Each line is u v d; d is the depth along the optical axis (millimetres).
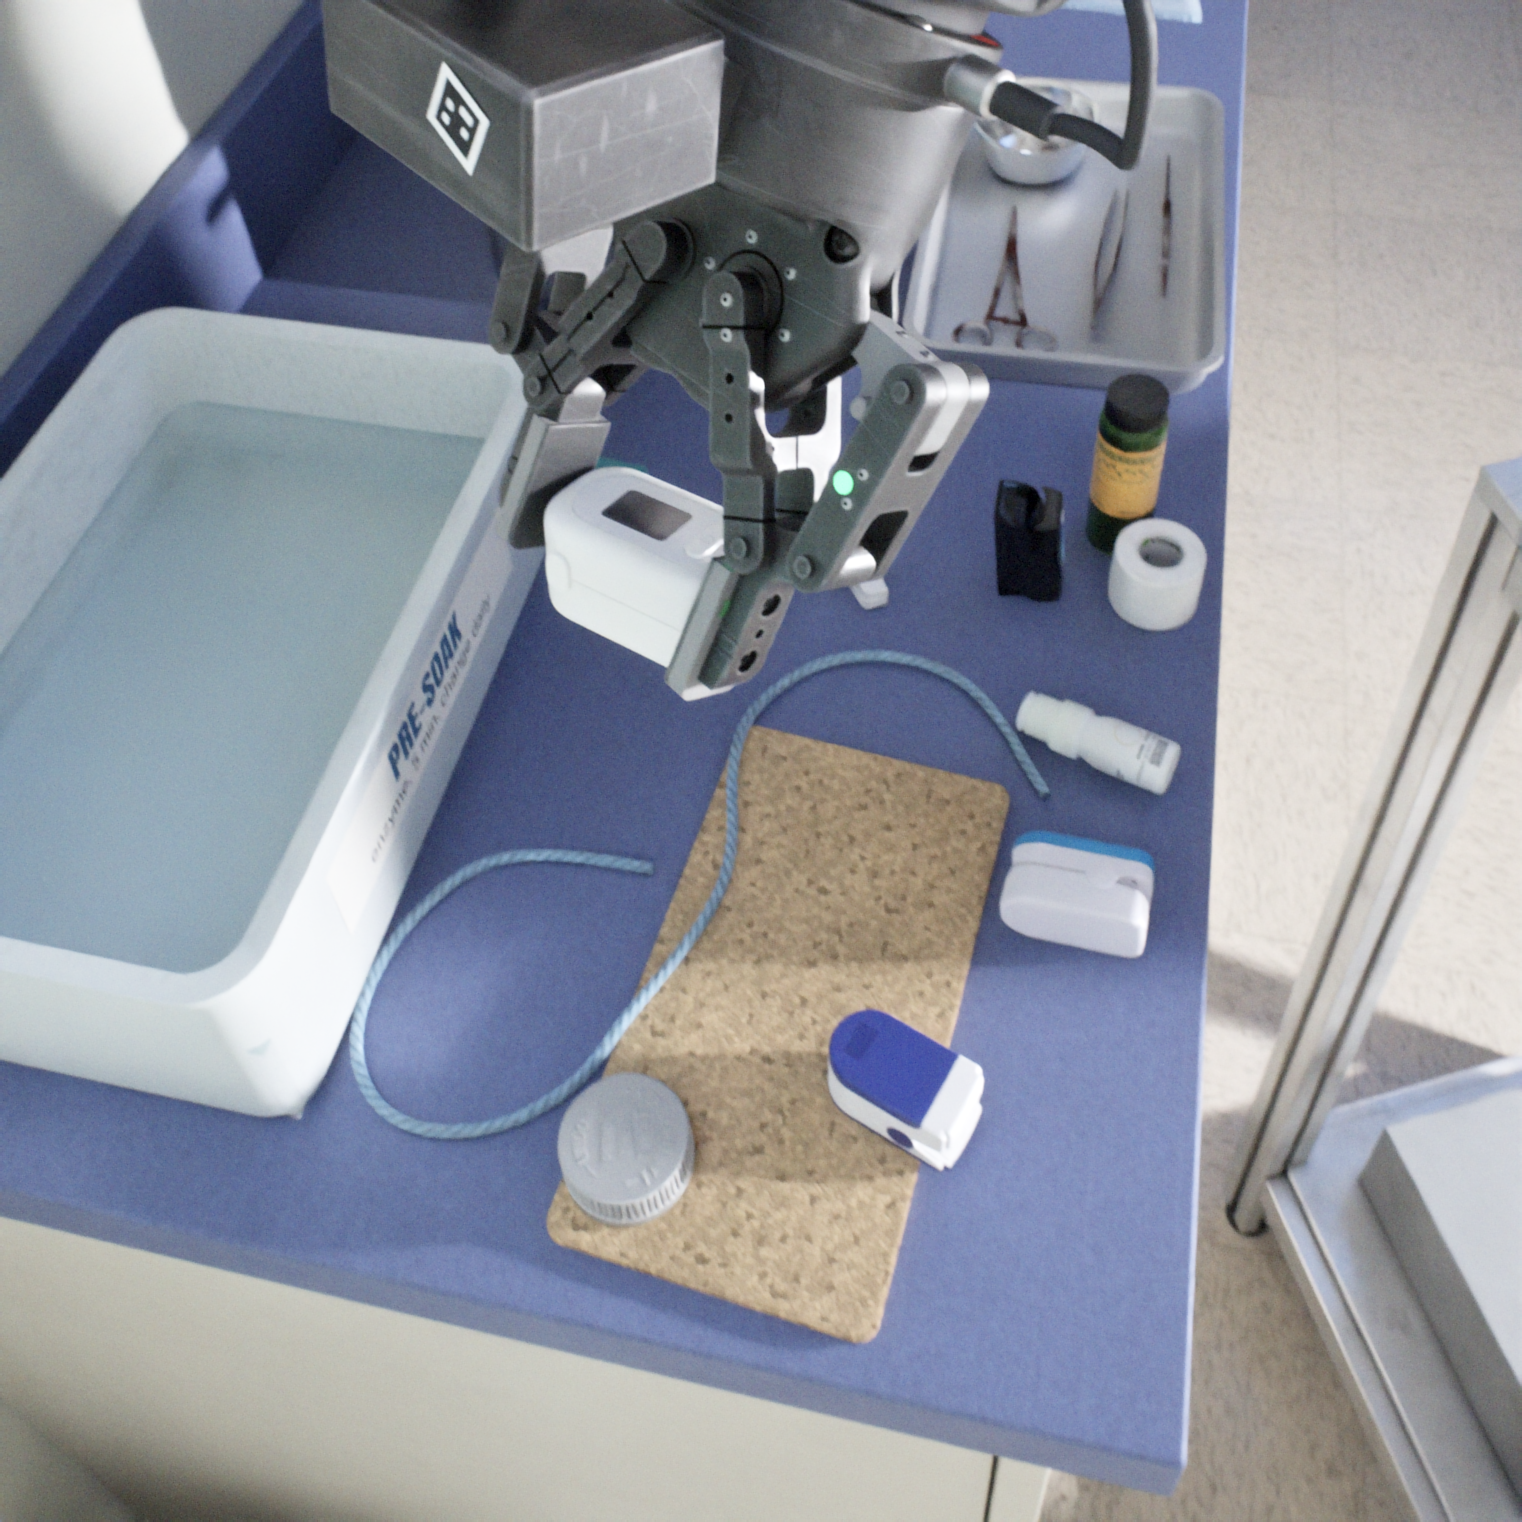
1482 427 2159
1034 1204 625
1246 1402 1370
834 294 364
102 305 884
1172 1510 1318
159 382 857
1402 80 2737
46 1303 764
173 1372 804
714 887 721
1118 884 682
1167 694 788
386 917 711
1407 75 2747
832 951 698
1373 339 2289
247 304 1028
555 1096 657
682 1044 671
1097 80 1164
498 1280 614
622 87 289
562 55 288
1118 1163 634
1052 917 685
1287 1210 1345
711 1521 769
